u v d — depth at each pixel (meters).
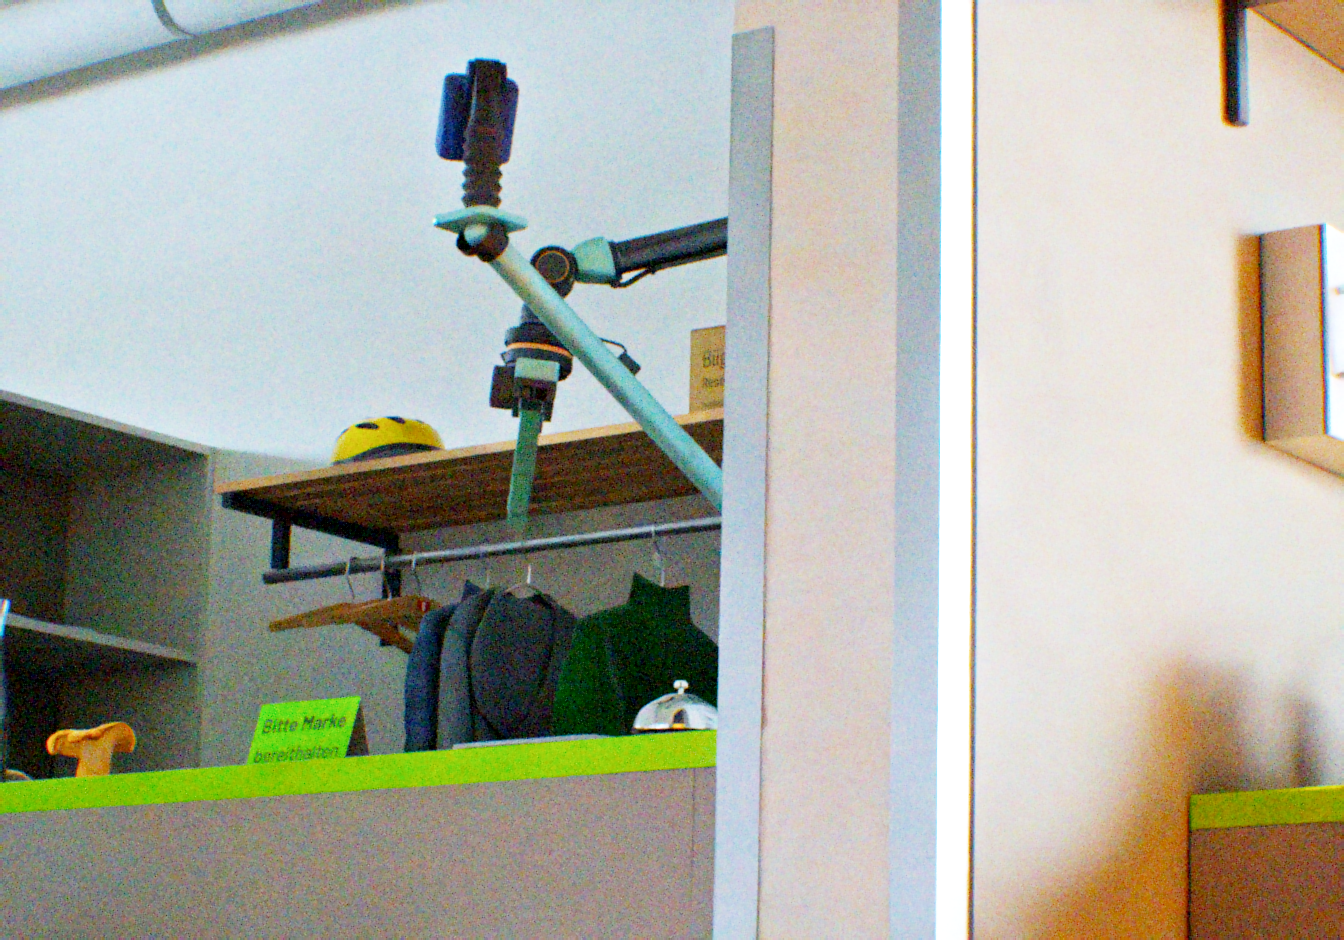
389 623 5.869
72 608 6.375
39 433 6.068
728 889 2.504
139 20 6.249
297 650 6.010
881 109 2.547
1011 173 2.590
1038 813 2.524
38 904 2.973
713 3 5.674
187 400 6.306
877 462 2.491
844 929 2.435
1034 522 2.563
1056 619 2.576
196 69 6.460
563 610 5.355
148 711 6.195
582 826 2.604
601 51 5.813
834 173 2.564
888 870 2.421
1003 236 2.569
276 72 6.317
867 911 2.426
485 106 2.714
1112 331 2.701
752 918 2.486
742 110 2.630
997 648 2.498
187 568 6.197
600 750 2.606
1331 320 2.896
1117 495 2.679
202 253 6.353
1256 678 2.855
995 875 2.463
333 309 6.107
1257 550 2.882
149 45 6.323
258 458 6.159
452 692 5.121
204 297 6.328
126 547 6.311
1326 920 2.628
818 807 2.469
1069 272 2.651
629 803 2.579
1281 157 3.009
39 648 6.015
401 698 5.833
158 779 2.905
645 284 5.656
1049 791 2.541
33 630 5.814
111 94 6.605
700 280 5.584
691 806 2.541
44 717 6.321
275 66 6.322
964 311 2.505
